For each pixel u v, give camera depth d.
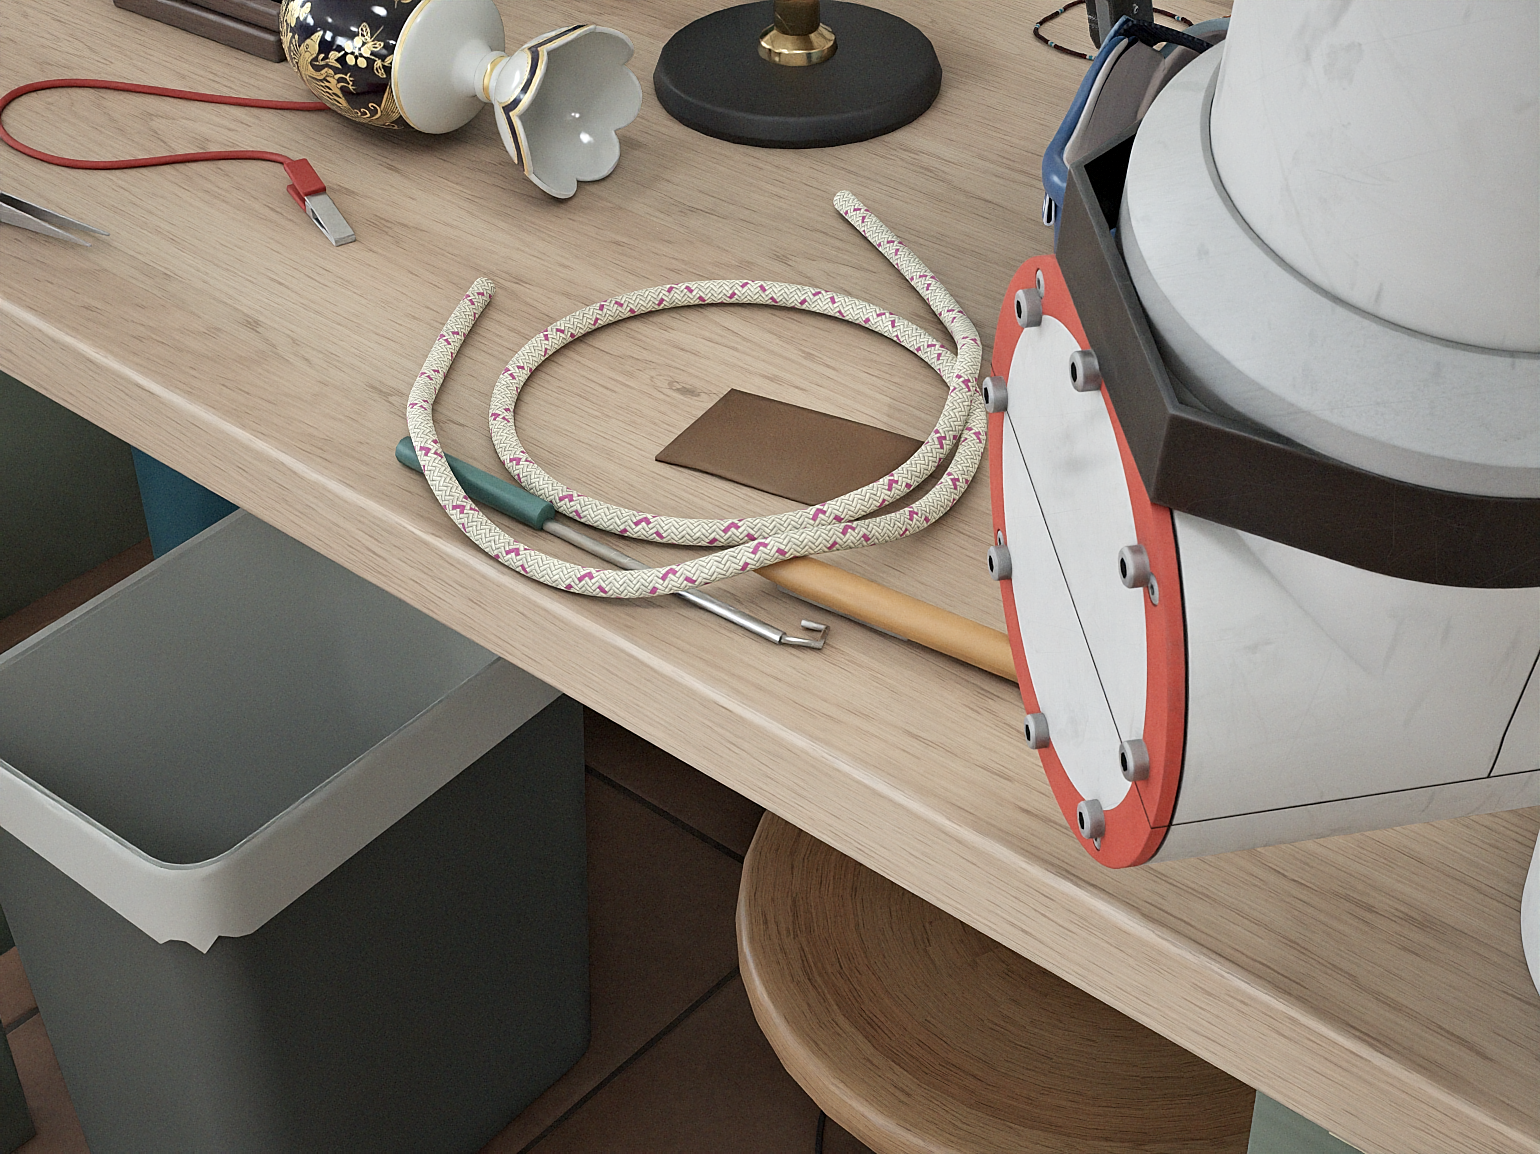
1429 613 0.405
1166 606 0.409
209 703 1.464
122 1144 1.445
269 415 0.789
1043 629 0.492
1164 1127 0.935
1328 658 0.417
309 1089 1.337
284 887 1.240
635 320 0.831
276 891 1.236
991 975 1.001
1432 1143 0.569
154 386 0.807
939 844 0.640
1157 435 0.399
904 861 0.654
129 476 1.990
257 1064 1.293
